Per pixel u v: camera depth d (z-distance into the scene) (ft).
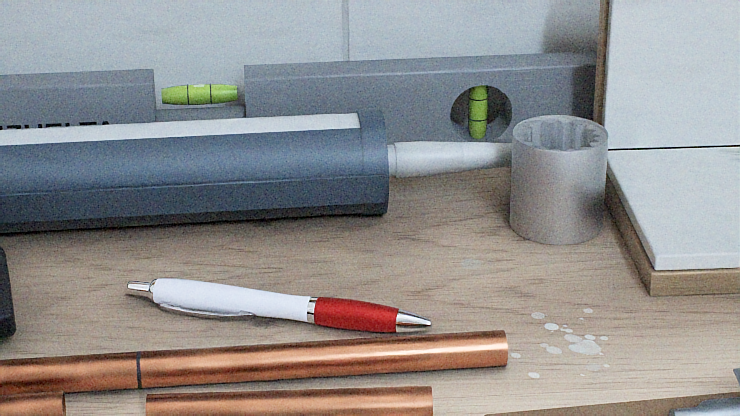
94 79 2.536
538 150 2.277
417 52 2.696
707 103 2.481
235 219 2.386
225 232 2.385
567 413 1.890
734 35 2.431
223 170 2.316
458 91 2.581
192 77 2.685
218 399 1.860
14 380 1.929
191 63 2.673
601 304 2.164
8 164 2.288
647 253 2.211
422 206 2.466
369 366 1.973
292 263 2.287
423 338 1.987
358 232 2.381
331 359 1.965
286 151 2.328
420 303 2.171
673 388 1.959
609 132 2.494
